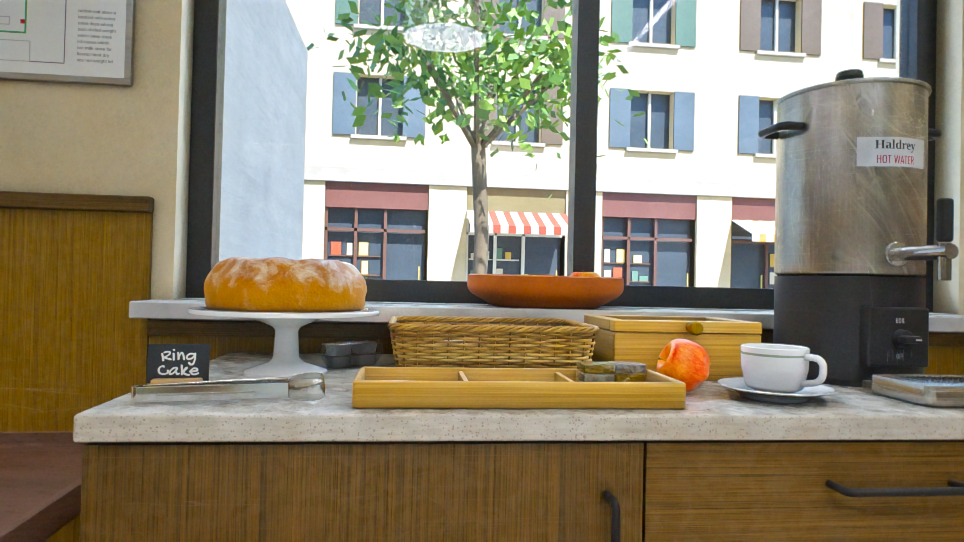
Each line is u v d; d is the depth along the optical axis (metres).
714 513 0.758
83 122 1.258
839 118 1.014
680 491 0.754
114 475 0.686
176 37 1.279
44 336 1.236
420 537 0.720
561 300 1.239
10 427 1.227
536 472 0.736
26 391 1.231
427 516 0.722
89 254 1.246
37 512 0.714
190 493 0.694
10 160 1.243
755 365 0.856
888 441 0.784
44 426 1.234
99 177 1.260
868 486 0.779
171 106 1.277
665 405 0.775
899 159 0.992
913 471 0.786
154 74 1.274
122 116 1.266
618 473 0.746
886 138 0.991
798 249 1.059
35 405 1.232
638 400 0.772
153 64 1.274
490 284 1.241
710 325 1.023
